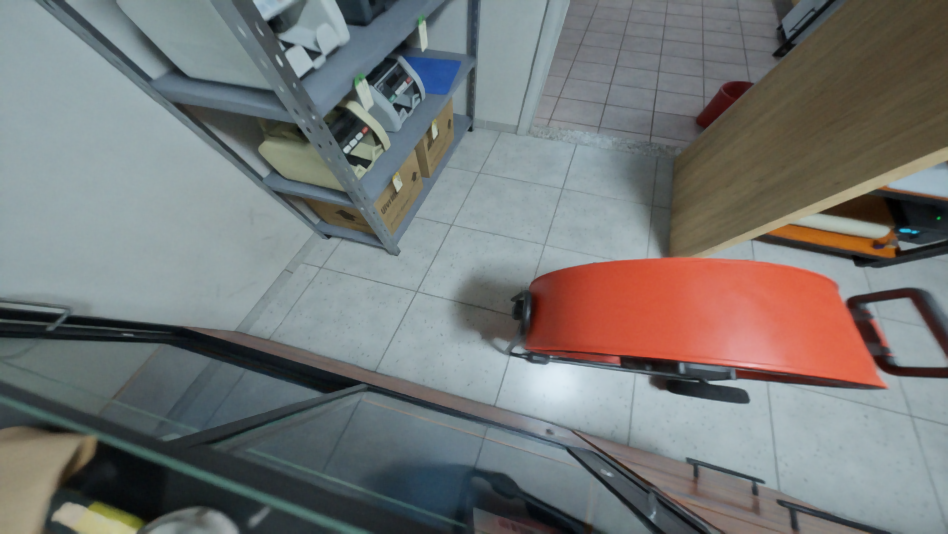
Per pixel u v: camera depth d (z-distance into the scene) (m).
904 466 0.944
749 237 0.962
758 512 0.534
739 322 0.473
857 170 0.691
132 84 0.600
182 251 0.817
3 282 0.537
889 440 0.980
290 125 0.811
